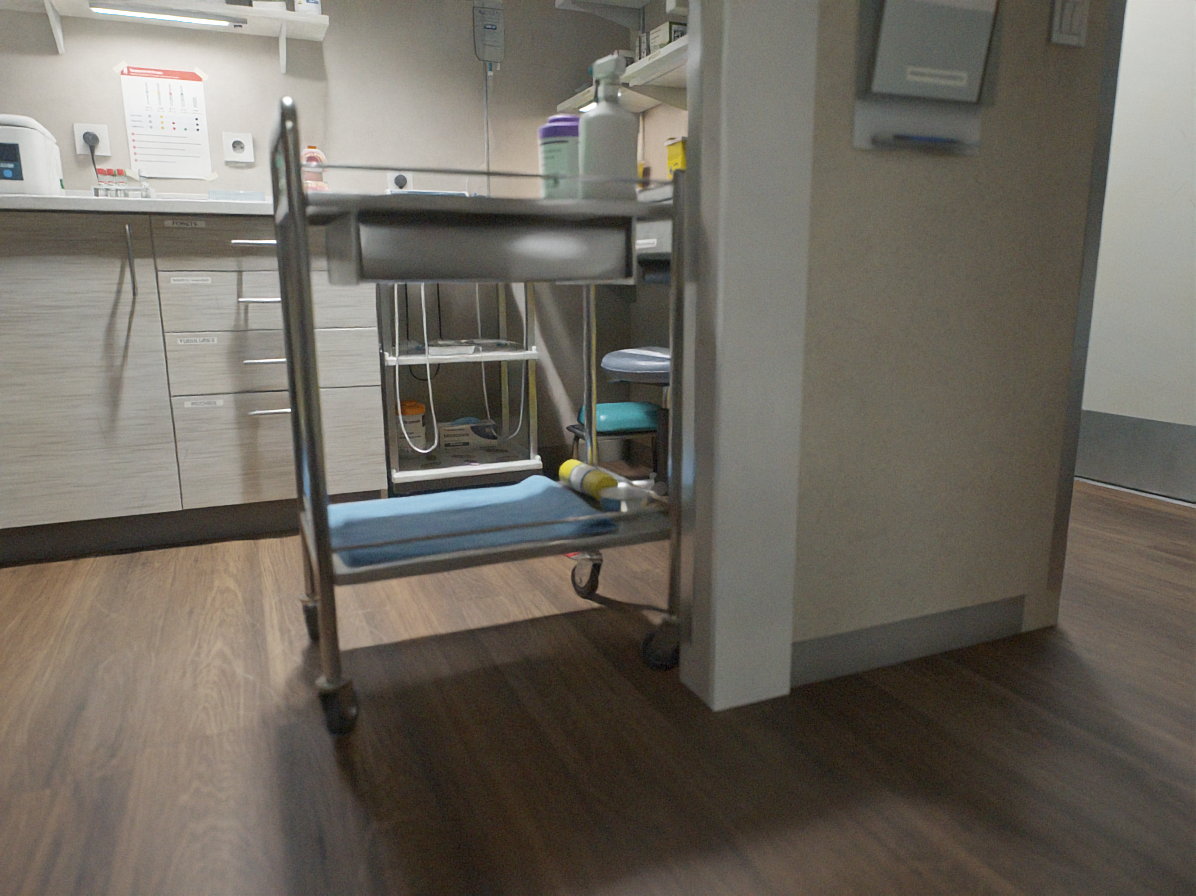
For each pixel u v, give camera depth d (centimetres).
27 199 189.4
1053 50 138.6
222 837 104.1
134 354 205.3
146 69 237.0
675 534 141.5
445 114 271.9
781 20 115.8
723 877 96.5
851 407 135.5
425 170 115.1
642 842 102.6
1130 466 268.8
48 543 210.6
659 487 229.6
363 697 138.9
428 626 167.3
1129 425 268.0
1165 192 251.6
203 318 209.9
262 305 214.7
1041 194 143.4
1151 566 199.0
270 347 217.3
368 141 264.1
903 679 143.8
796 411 129.1
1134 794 111.5
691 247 127.7
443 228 120.1
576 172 146.1
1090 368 278.7
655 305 291.7
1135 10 255.1
